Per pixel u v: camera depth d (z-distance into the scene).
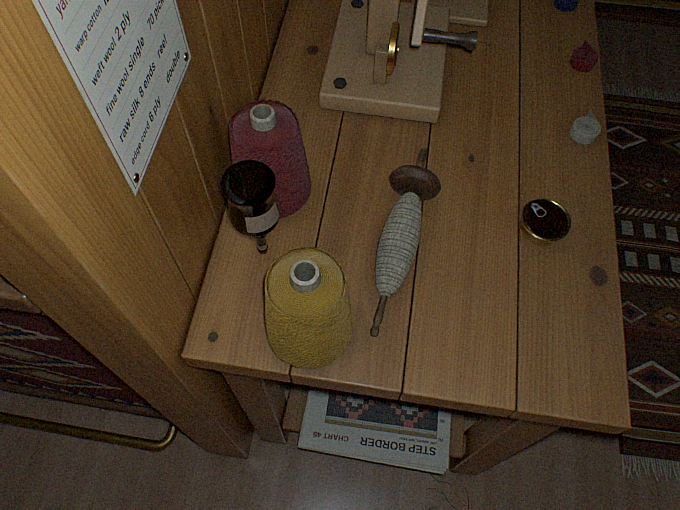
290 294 0.583
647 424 1.381
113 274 0.499
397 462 1.139
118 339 0.613
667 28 2.076
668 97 1.903
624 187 1.720
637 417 1.389
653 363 1.456
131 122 0.488
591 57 0.949
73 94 0.395
